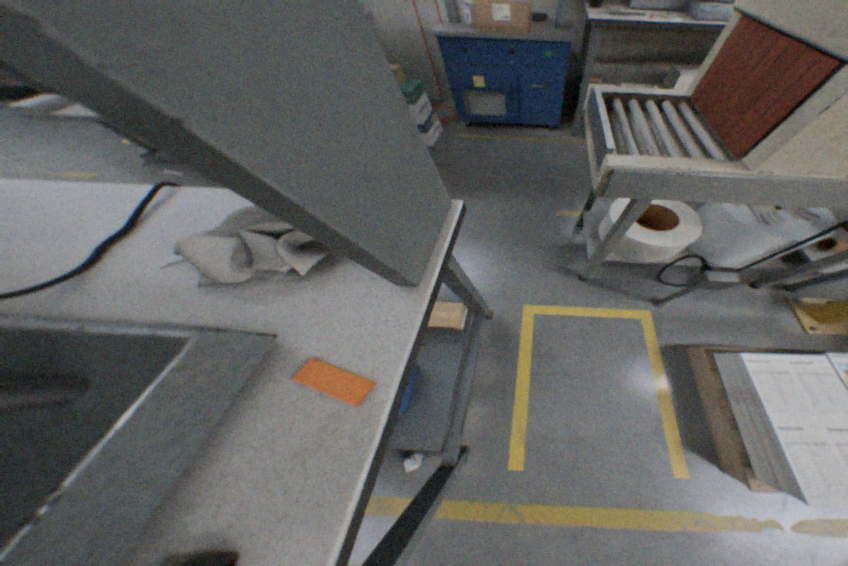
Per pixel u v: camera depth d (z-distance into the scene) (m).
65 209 0.371
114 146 1.885
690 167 0.519
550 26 1.686
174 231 0.351
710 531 0.752
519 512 0.765
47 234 0.342
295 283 0.307
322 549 0.178
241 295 0.295
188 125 0.096
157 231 0.350
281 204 0.144
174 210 0.376
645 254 1.071
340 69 0.164
